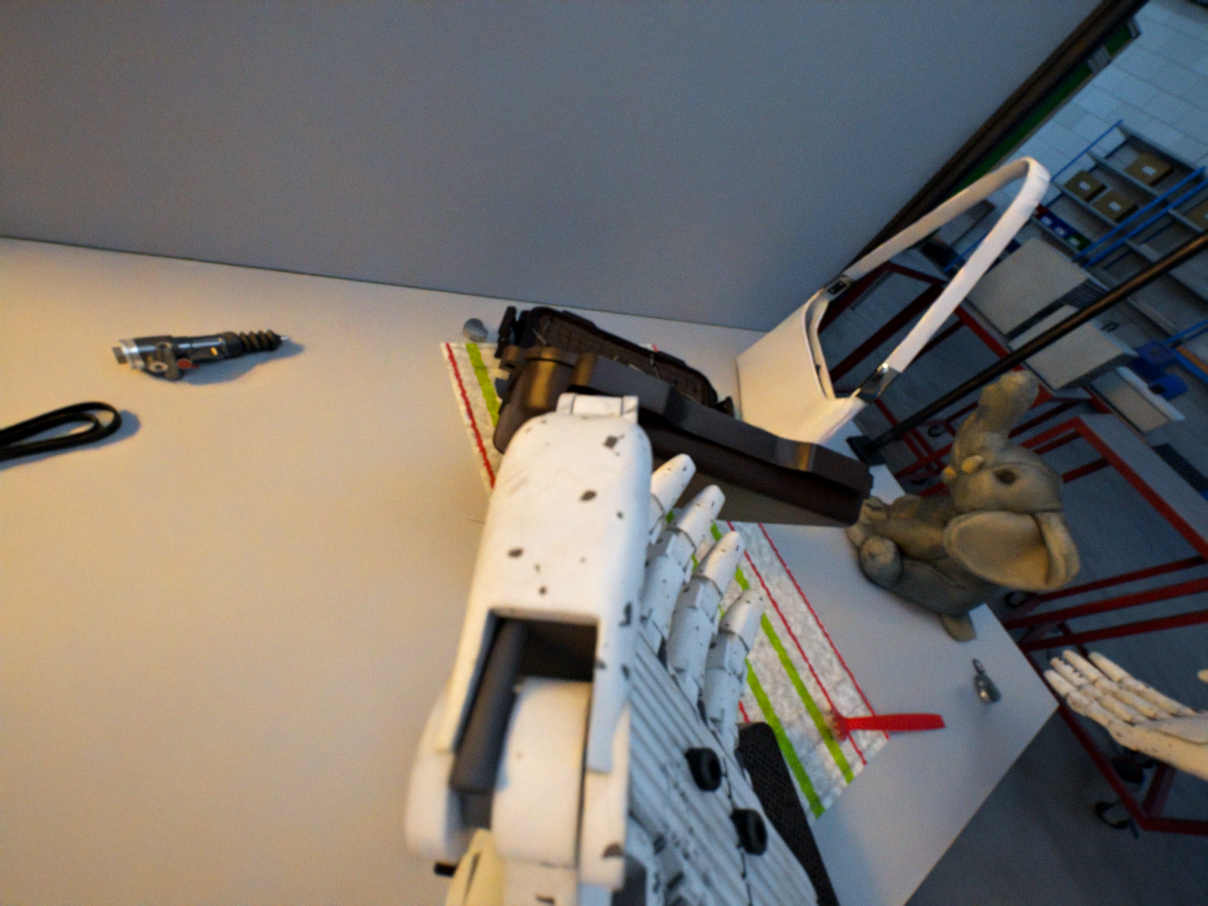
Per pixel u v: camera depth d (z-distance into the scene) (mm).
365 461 376
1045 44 524
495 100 389
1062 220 5176
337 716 275
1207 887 1490
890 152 587
